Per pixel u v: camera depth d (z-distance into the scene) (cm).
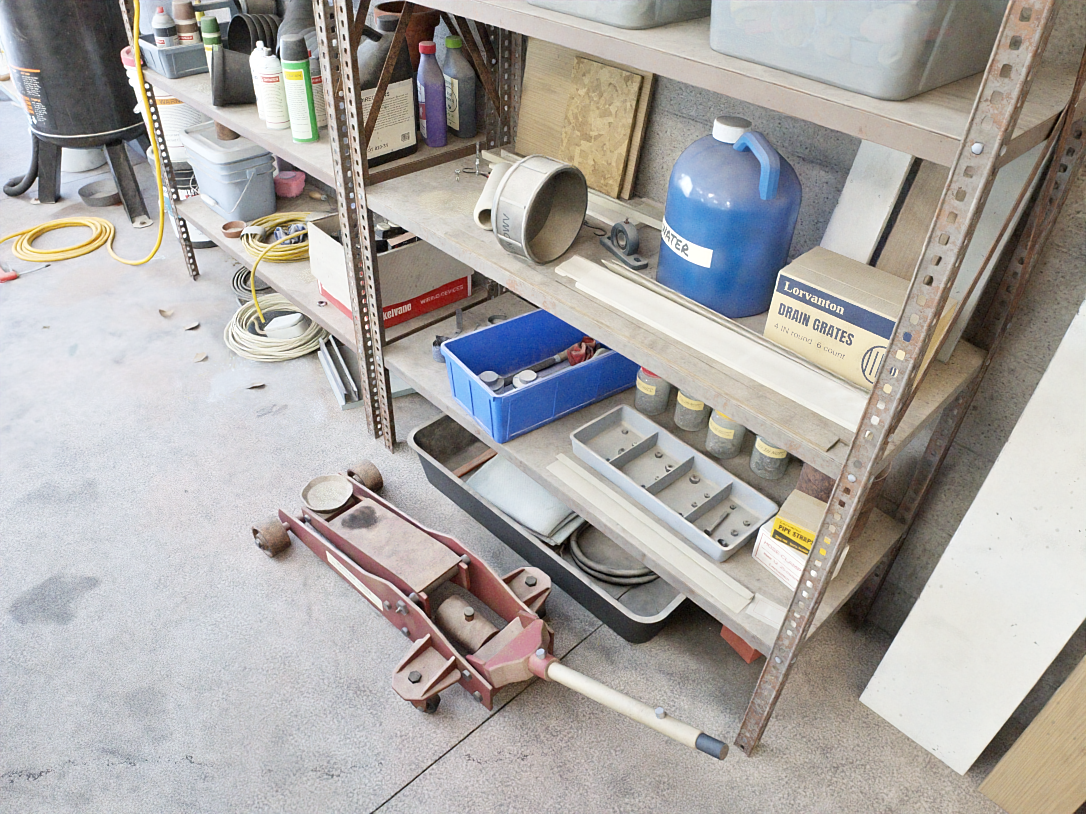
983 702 139.6
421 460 200.2
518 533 179.8
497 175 162.4
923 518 155.0
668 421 178.5
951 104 86.0
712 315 129.7
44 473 202.9
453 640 168.8
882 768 148.9
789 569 139.9
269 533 179.6
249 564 182.5
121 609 170.7
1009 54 70.1
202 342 253.0
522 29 114.1
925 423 115.6
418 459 213.5
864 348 115.6
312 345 248.3
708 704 158.9
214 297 275.2
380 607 166.9
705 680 163.3
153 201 336.2
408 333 209.1
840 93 86.7
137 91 266.0
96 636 164.9
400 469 210.1
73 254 294.0
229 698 155.4
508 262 143.9
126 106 300.9
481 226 154.4
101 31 281.3
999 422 134.9
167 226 317.6
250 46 237.1
